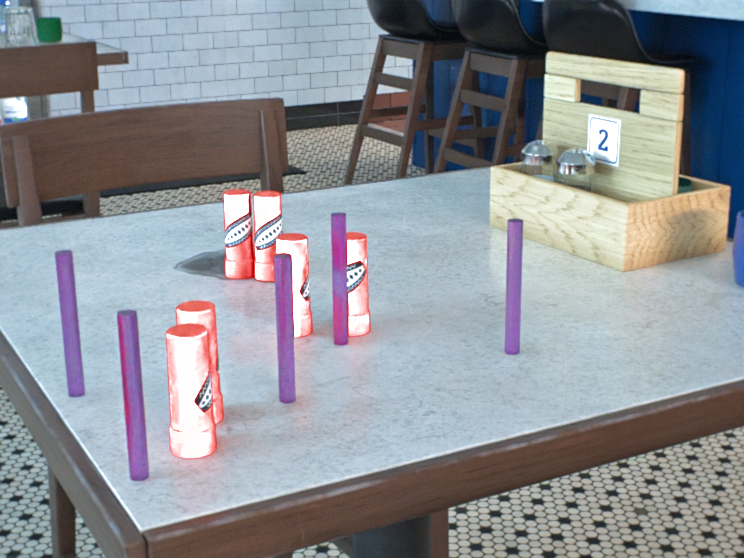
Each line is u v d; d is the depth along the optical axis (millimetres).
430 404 768
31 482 2293
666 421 765
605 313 938
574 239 1095
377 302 972
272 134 1669
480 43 3981
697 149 3592
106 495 653
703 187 1110
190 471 679
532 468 720
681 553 2009
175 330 684
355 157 4677
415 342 880
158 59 5608
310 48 5965
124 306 970
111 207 4477
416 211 1270
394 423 740
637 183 1098
